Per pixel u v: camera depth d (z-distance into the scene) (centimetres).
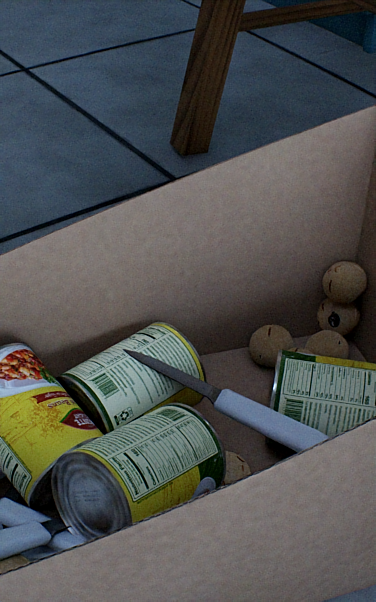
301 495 47.7
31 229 92.5
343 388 64.2
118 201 97.6
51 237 65.4
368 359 77.0
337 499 49.4
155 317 73.1
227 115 116.4
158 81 124.6
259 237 71.6
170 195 66.6
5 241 90.5
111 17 146.1
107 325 72.0
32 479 58.0
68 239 66.0
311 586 55.5
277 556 51.3
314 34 143.6
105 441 56.9
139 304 71.8
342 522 51.3
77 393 63.7
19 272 66.2
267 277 74.4
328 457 46.2
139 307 72.0
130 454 55.9
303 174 69.2
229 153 107.7
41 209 95.7
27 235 91.6
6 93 119.9
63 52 132.6
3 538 54.8
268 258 73.2
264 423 62.7
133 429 58.6
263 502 46.9
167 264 70.3
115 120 113.9
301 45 139.0
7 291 66.9
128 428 58.9
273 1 154.2
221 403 63.3
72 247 66.5
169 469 56.8
